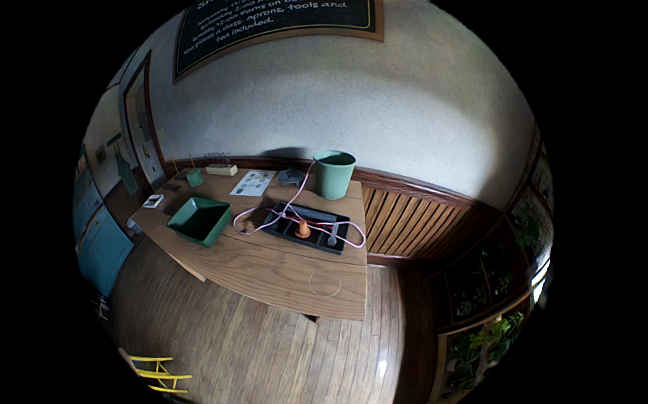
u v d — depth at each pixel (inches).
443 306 32.28
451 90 10.78
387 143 21.93
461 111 12.38
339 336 30.94
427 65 9.73
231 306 35.10
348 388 17.50
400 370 19.05
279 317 34.81
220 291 38.12
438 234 32.54
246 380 17.51
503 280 11.31
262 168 30.04
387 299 38.69
